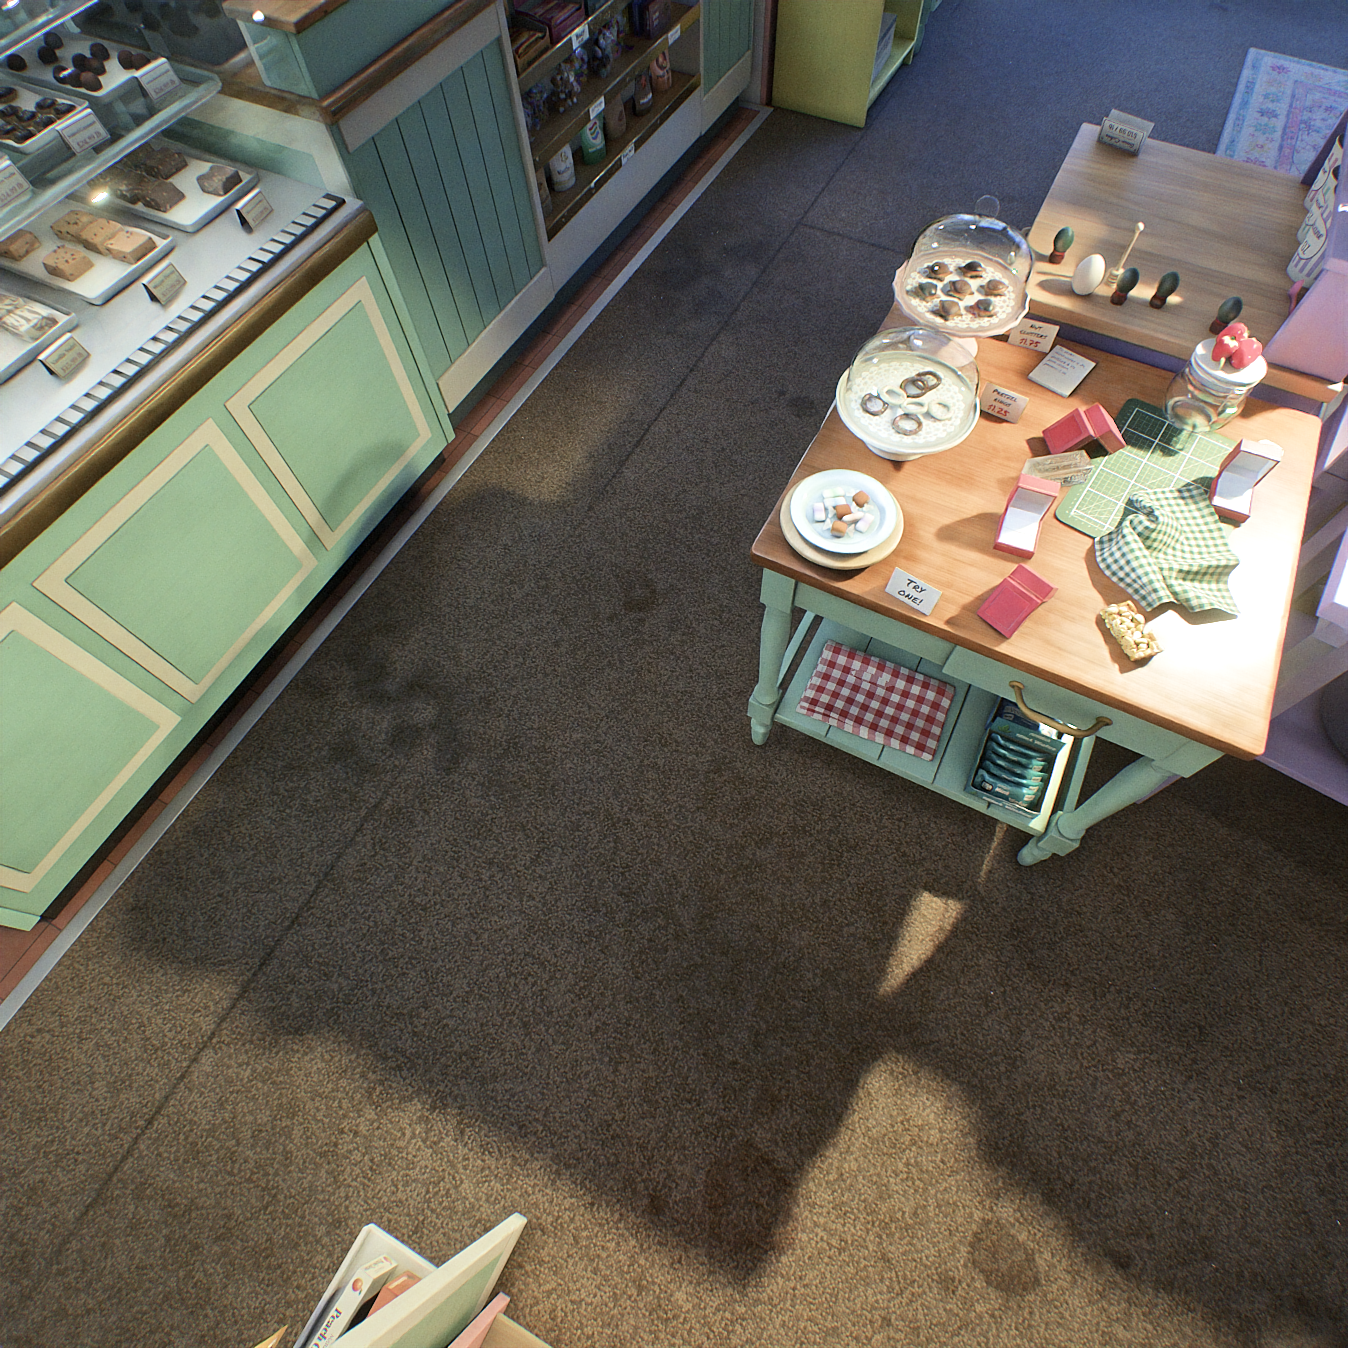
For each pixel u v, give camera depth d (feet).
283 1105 4.802
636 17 7.639
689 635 6.364
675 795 5.726
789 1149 4.660
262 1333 4.265
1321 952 5.136
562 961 5.189
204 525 4.978
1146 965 5.119
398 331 5.863
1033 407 4.133
